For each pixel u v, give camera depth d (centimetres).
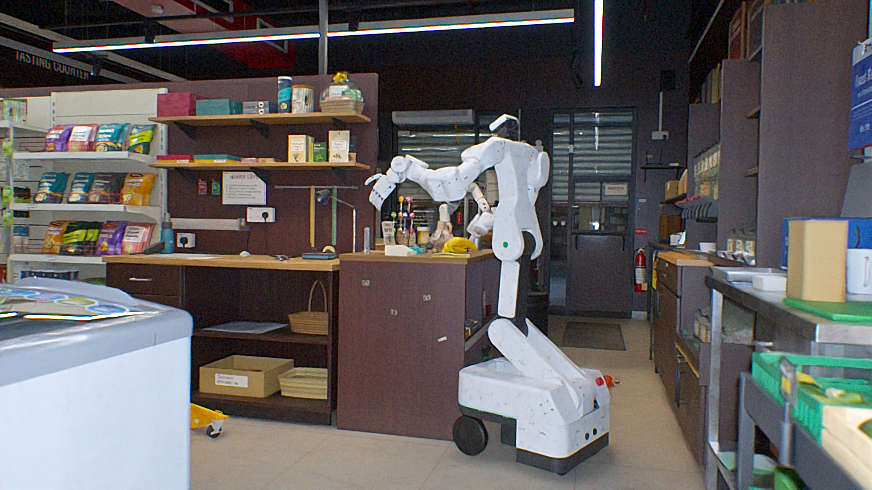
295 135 363.6
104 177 391.9
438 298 302.6
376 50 780.0
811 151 240.4
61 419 122.2
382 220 783.3
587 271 730.0
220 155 364.6
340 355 315.7
